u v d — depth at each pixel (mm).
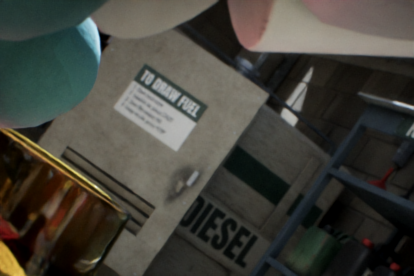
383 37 57
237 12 66
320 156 4635
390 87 5184
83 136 4127
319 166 4648
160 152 4121
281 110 6020
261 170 4527
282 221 4649
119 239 4116
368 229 4640
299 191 4628
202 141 4119
